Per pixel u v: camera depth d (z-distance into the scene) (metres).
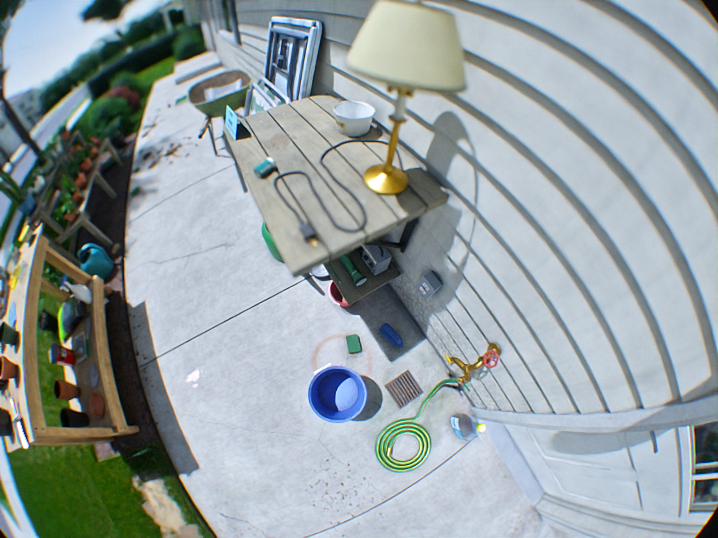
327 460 0.965
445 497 0.851
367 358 1.227
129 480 0.663
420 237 0.884
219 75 1.804
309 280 1.419
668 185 0.132
